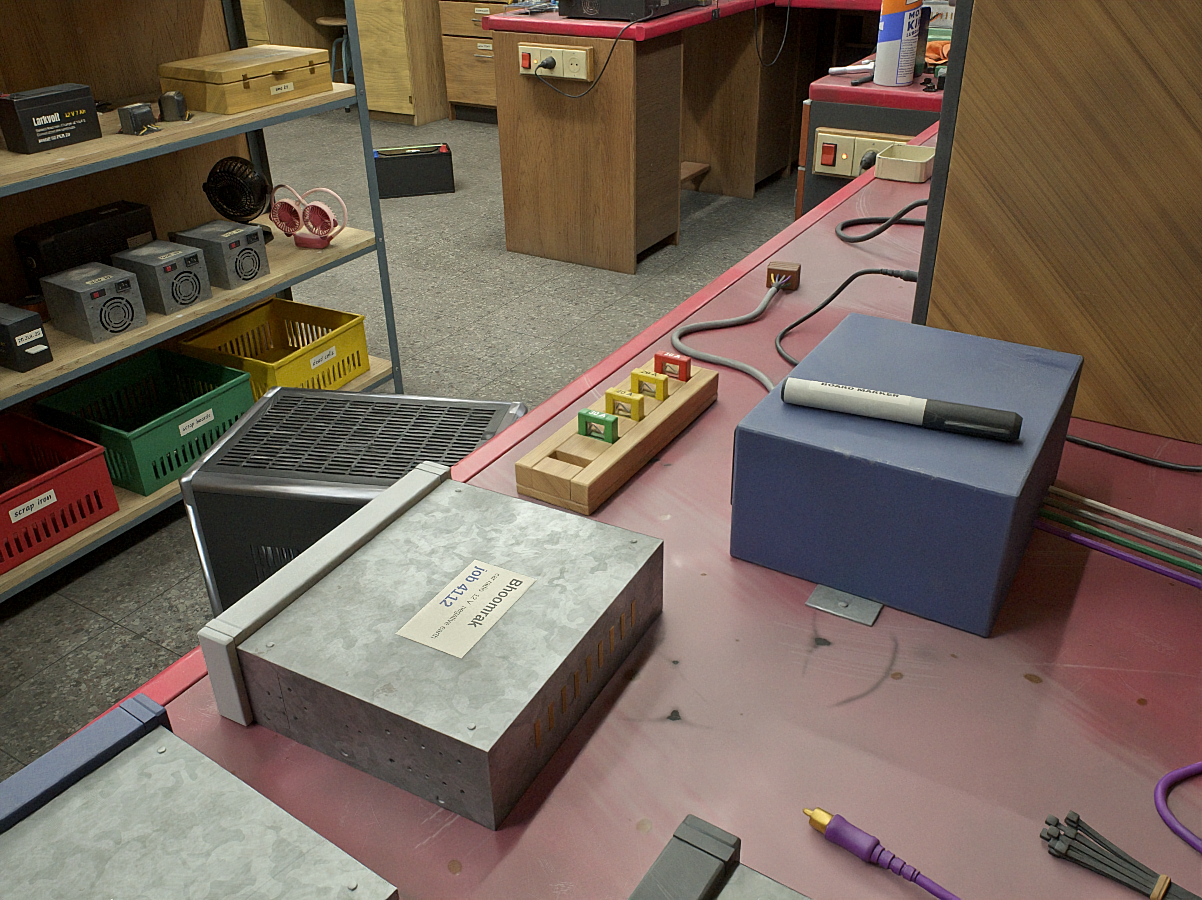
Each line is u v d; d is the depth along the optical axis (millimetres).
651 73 3311
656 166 3492
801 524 606
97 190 2281
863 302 1012
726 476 731
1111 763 494
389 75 5524
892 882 439
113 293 1966
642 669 558
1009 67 714
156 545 2159
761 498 613
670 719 525
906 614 594
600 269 3576
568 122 3394
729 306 1010
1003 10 701
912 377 649
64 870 393
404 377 2848
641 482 726
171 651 1864
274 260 2365
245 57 2197
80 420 2127
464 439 1557
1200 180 684
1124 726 515
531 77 3394
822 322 971
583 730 519
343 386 2578
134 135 1947
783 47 4169
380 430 1586
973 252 782
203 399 2207
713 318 984
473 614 522
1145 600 601
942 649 567
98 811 418
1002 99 726
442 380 2827
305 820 474
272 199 2425
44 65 2115
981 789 482
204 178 2512
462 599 533
